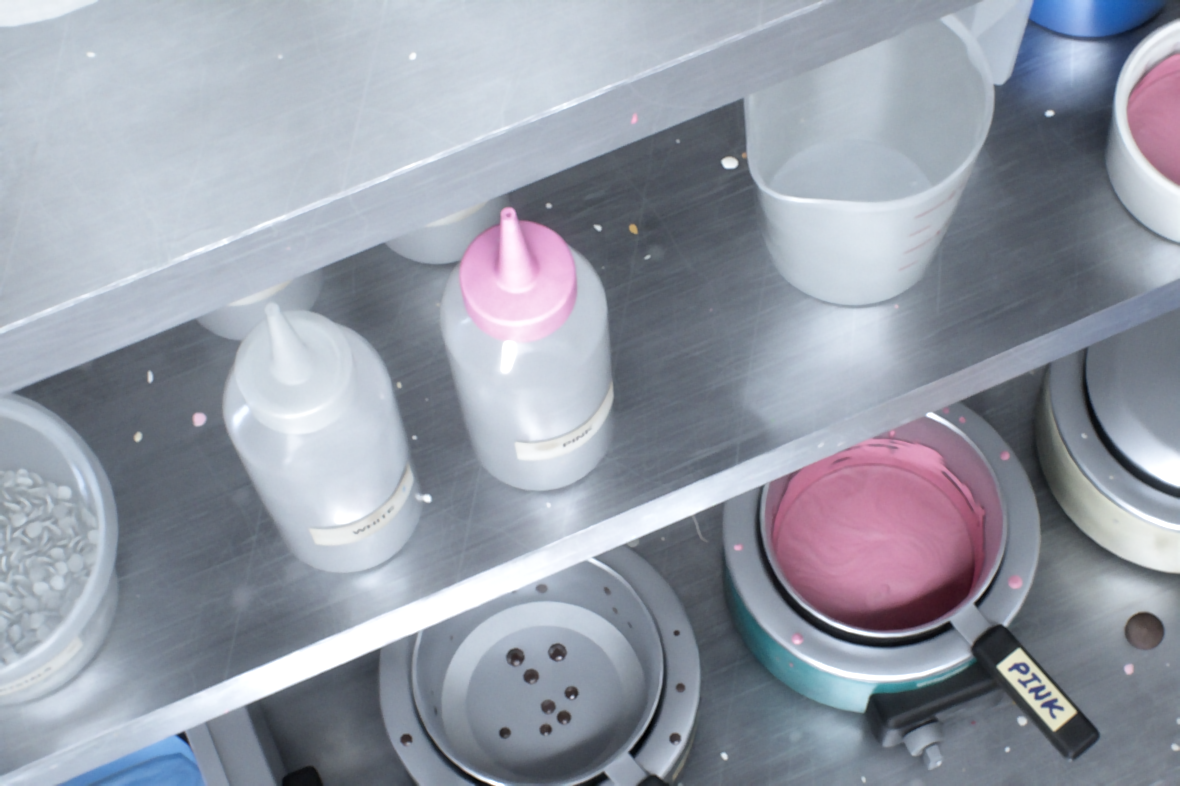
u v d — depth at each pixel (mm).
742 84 719
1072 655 1613
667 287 1057
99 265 669
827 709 1603
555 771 1552
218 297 699
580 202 1072
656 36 692
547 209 1071
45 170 680
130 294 676
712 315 1052
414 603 1009
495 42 692
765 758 1592
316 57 691
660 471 1027
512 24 694
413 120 683
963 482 1576
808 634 1513
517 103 685
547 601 1591
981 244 1062
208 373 1046
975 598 1501
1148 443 1526
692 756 1593
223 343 1051
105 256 670
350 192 677
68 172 679
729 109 1087
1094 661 1611
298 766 1595
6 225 674
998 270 1057
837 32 715
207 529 1021
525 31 693
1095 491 1557
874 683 1514
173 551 1018
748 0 695
